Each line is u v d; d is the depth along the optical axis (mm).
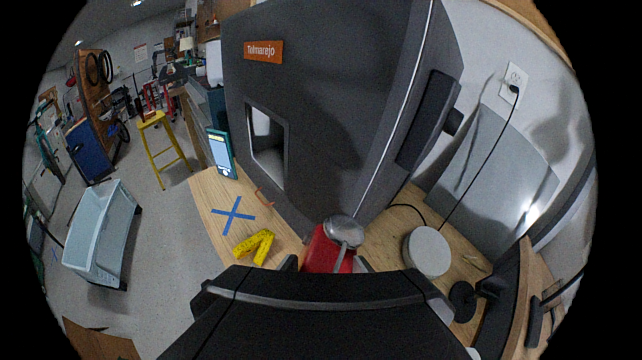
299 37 136
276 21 144
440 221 438
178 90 775
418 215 449
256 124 498
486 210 331
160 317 594
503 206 284
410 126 147
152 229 1008
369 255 355
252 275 65
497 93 225
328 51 124
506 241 277
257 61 208
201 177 467
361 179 164
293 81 175
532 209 200
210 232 350
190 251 974
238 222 381
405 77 90
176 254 932
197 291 799
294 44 146
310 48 135
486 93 253
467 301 234
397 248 370
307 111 181
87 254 517
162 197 1241
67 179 956
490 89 238
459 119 127
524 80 132
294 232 381
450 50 115
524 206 225
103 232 567
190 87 651
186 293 769
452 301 252
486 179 319
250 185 467
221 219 379
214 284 54
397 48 83
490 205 319
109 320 352
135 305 566
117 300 510
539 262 147
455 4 166
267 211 413
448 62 131
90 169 991
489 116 269
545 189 157
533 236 207
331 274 69
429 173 502
